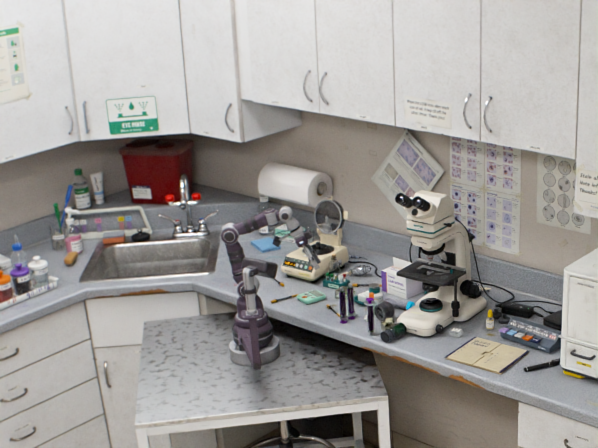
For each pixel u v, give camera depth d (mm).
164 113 3931
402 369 4271
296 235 3326
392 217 3984
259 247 4093
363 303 3604
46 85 3722
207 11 3679
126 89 3859
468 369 3200
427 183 3793
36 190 4138
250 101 3817
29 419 3722
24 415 3699
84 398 3914
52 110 3777
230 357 3482
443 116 3248
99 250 4106
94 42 3753
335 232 4162
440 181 3780
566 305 3059
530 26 2945
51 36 3674
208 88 3830
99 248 4127
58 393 3804
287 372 3411
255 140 4263
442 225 3312
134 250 4185
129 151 4205
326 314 3556
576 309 3043
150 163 4225
